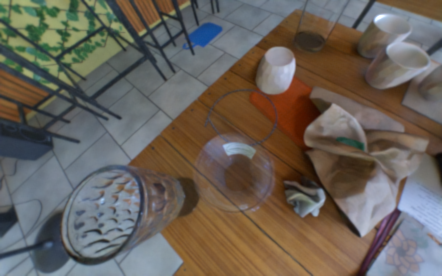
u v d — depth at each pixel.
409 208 0.220
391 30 0.321
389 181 0.225
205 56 1.426
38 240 0.834
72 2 1.055
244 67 0.359
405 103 0.289
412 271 0.184
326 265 0.200
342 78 0.328
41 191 0.993
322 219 0.223
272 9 1.683
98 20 1.227
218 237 0.222
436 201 0.220
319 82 0.327
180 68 1.382
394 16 0.303
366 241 0.208
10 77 1.026
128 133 1.135
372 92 0.308
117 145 1.099
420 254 0.190
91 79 1.419
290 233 0.219
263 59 0.274
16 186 1.020
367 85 0.316
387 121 0.264
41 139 1.063
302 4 1.692
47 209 0.940
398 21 0.304
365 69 0.334
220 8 1.764
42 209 0.941
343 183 0.201
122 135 1.131
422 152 0.210
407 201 0.224
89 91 1.353
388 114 0.285
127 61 1.484
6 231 0.888
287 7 1.683
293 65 0.268
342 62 0.347
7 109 1.106
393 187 0.222
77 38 1.236
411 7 0.510
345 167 0.218
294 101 0.307
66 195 0.970
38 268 0.788
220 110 0.314
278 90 0.304
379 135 0.234
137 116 1.193
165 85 1.308
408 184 0.233
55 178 1.025
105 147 1.099
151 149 0.288
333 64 0.346
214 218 0.233
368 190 0.183
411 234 0.202
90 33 1.247
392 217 0.215
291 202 0.216
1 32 0.877
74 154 1.094
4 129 0.866
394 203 0.201
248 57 0.372
